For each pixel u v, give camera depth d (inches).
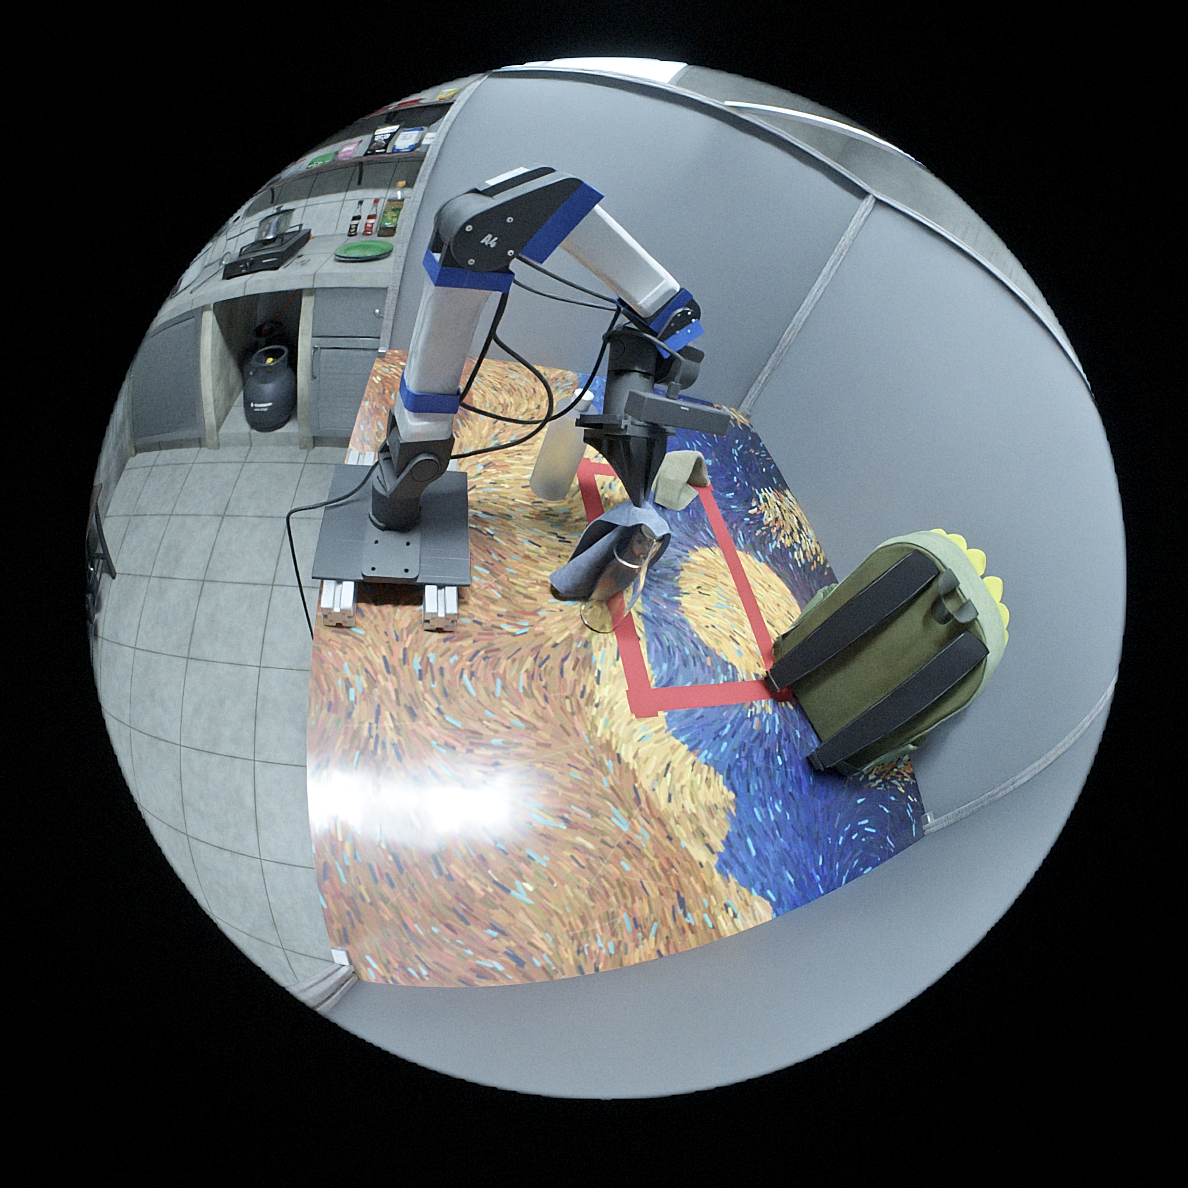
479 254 13.12
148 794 29.03
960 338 24.03
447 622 22.66
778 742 25.87
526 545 28.16
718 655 28.16
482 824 18.44
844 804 24.62
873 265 30.33
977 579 19.99
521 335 37.68
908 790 26.68
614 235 15.33
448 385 18.05
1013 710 20.91
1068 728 15.85
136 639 39.87
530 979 14.64
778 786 24.12
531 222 12.85
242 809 37.45
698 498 36.41
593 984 13.31
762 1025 5.62
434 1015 8.54
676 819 21.36
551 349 39.41
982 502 24.34
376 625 22.04
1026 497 20.84
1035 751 18.33
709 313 38.71
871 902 13.69
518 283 21.31
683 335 20.38
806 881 20.94
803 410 40.54
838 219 30.44
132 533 46.57
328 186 46.80
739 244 33.05
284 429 66.37
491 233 12.61
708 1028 6.41
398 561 21.97
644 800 21.50
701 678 26.79
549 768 21.01
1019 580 21.55
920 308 26.91
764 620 31.19
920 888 11.70
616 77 17.32
